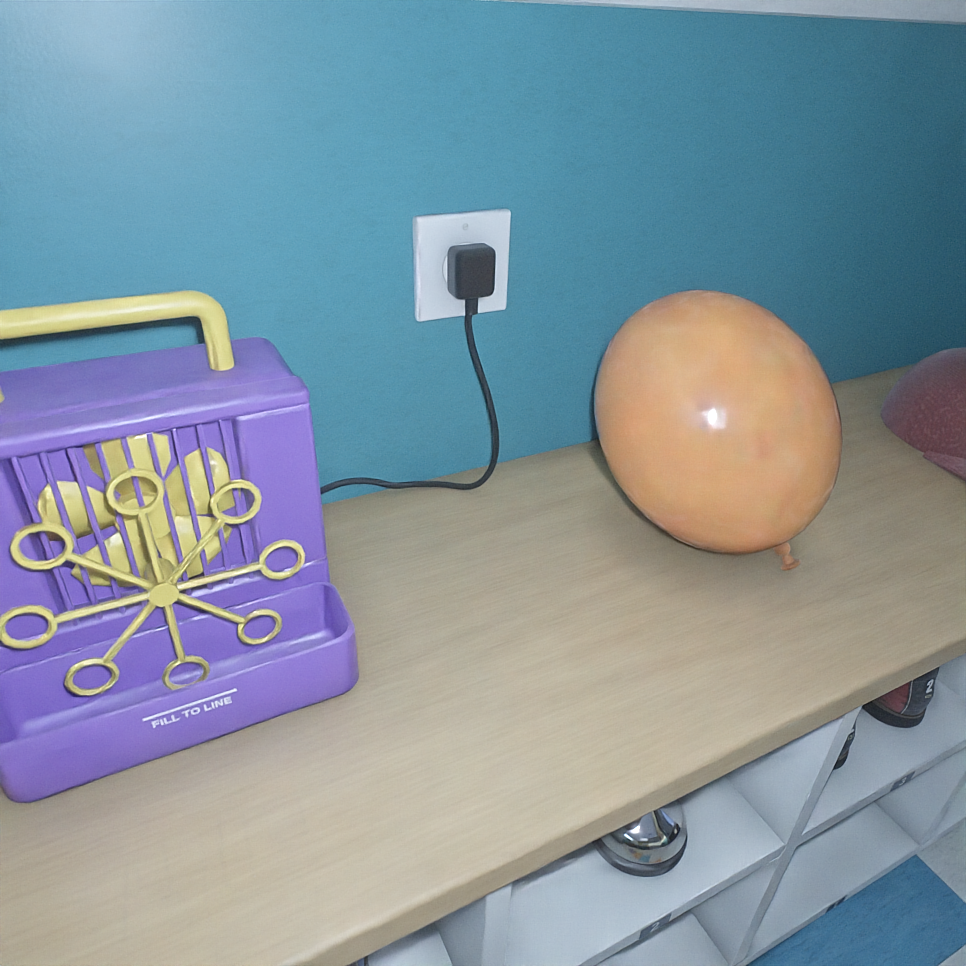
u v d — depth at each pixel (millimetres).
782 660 495
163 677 430
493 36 512
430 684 468
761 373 490
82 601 429
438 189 549
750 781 635
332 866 365
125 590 438
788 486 499
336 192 516
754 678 481
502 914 426
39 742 369
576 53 546
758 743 446
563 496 661
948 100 751
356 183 519
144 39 424
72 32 407
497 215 572
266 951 331
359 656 487
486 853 374
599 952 536
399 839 379
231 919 343
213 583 447
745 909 684
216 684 404
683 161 638
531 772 415
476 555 584
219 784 403
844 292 827
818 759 555
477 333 629
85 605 427
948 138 779
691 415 495
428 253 562
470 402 663
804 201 728
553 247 621
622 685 472
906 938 814
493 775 413
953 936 817
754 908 670
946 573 582
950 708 742
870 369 927
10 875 357
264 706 429
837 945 805
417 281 570
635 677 478
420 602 534
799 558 593
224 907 347
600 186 612
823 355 868
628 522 629
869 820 870
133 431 373
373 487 660
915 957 797
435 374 630
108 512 402
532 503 650
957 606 548
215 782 404
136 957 328
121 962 326
